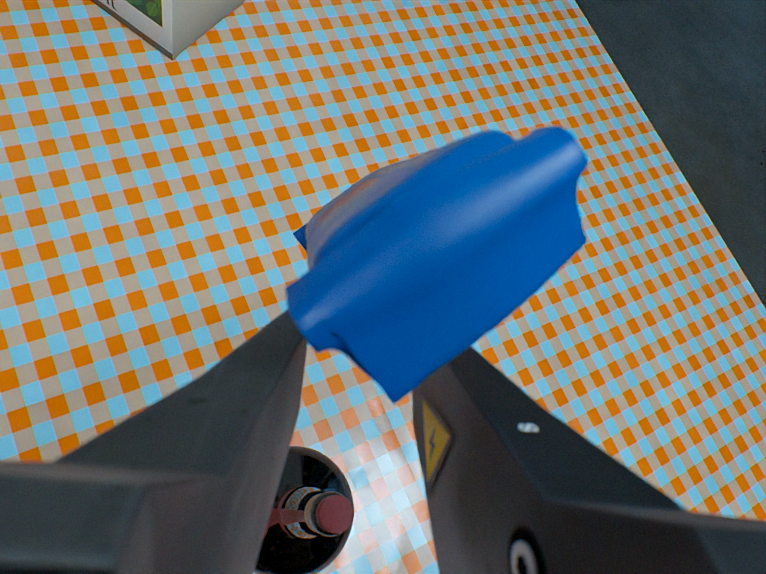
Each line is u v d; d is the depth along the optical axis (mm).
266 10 489
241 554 76
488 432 76
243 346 87
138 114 419
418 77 514
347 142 466
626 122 577
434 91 514
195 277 389
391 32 524
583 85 577
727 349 510
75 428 335
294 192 435
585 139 550
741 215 1804
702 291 526
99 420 341
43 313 352
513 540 68
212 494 55
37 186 378
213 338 378
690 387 482
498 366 434
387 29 523
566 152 68
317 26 500
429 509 98
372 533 364
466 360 94
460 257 69
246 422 68
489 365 93
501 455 72
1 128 385
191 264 391
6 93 394
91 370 349
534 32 583
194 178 414
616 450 439
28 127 391
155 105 425
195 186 412
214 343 377
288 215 426
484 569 76
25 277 356
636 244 522
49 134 393
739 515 452
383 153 473
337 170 453
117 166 400
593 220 516
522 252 72
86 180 390
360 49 505
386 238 68
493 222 68
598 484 66
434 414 96
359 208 77
